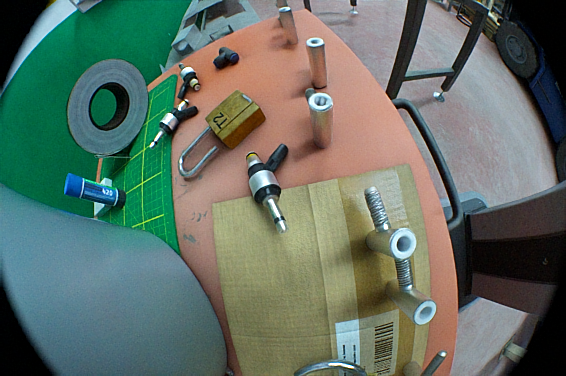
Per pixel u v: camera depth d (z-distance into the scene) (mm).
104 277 56
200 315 104
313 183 136
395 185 121
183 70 195
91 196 138
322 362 91
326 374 94
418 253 104
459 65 414
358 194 126
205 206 160
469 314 394
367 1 1009
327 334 106
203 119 187
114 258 73
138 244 106
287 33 170
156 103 223
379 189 123
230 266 136
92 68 104
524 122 404
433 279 99
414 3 215
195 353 76
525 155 399
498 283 168
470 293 276
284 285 123
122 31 400
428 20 815
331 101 98
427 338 81
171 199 168
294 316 116
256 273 130
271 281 126
